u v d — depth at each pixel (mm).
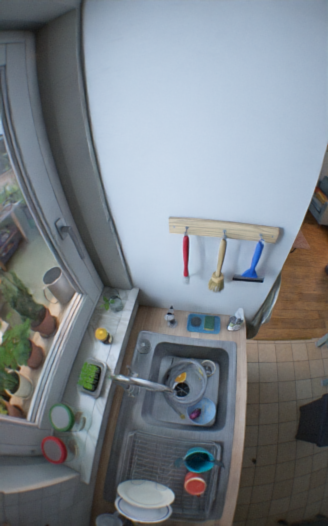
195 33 201
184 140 405
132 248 699
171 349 910
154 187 511
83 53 223
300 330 1748
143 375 734
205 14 157
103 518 208
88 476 302
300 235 2912
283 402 1258
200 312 963
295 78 236
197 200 524
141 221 604
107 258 731
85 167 456
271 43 187
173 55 249
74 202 549
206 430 602
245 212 527
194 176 473
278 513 442
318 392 1248
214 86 298
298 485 624
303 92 255
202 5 136
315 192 3319
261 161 411
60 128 364
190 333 883
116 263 746
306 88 245
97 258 741
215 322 912
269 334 1755
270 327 1809
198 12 154
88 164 449
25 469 159
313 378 1360
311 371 1415
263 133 358
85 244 690
